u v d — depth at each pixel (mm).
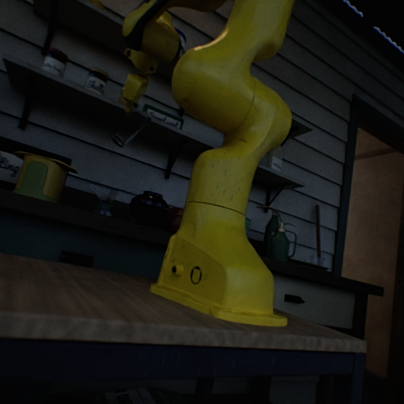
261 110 531
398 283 2561
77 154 1310
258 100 526
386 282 3076
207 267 421
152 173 1469
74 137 1301
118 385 1337
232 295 389
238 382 1632
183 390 1477
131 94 980
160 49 903
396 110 2488
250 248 461
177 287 452
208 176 490
